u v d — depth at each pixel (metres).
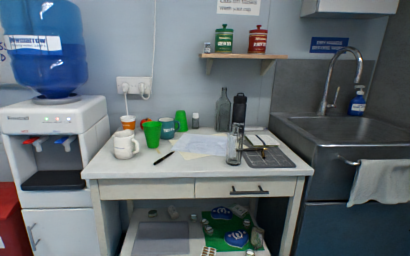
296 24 1.096
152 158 0.847
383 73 1.137
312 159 0.829
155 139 0.919
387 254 0.987
